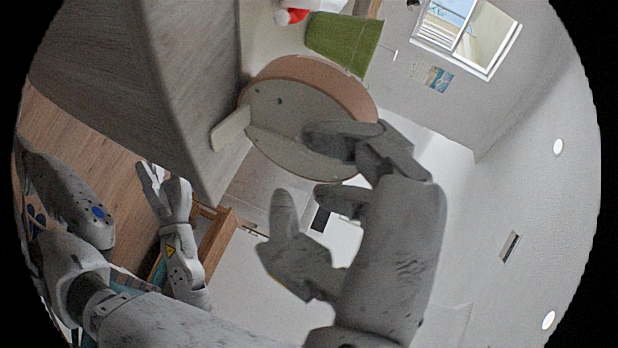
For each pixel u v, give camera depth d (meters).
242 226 4.515
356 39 0.416
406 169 0.146
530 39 1.717
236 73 0.284
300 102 0.271
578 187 1.186
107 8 0.141
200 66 0.214
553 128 1.696
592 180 0.982
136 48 0.156
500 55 2.124
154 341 0.208
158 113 0.219
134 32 0.142
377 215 0.128
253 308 2.005
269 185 2.433
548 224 1.476
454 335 1.971
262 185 2.431
